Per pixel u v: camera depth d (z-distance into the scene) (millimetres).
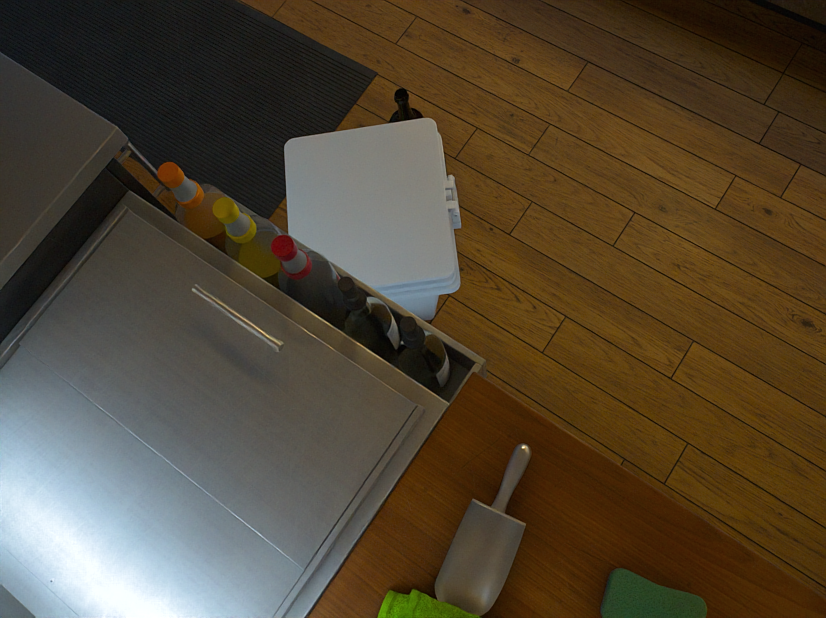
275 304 990
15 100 1027
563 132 1914
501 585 825
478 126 1950
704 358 1687
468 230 1858
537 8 2046
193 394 952
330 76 2052
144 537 908
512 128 1935
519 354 1741
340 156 1397
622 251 1793
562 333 1745
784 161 1816
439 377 1059
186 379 960
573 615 827
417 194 1352
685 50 1948
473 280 1814
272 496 898
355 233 1341
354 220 1350
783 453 1602
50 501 936
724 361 1679
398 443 894
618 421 1665
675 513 848
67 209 995
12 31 2244
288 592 867
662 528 844
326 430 916
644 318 1733
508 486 849
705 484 1601
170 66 2130
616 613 795
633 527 848
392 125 1404
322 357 947
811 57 1897
